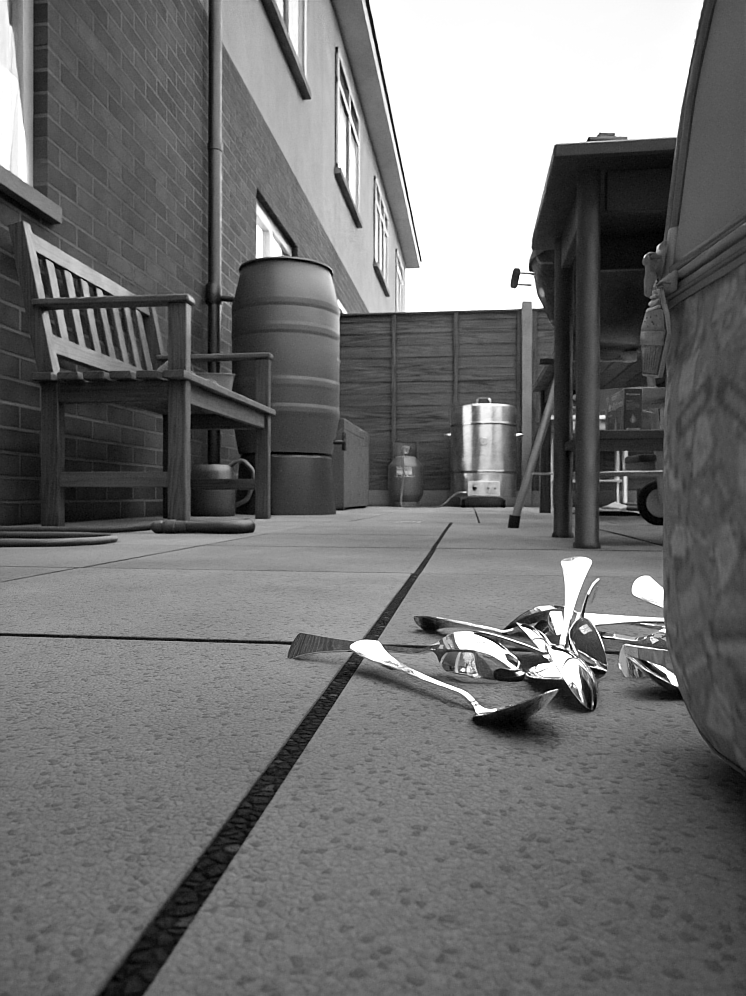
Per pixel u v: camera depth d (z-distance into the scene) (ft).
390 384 22.768
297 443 11.920
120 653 1.472
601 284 6.546
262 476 9.872
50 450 7.176
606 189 4.467
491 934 0.531
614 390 6.763
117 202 9.685
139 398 7.071
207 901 0.573
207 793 0.782
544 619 1.716
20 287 7.604
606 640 1.613
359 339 22.887
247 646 1.545
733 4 0.820
